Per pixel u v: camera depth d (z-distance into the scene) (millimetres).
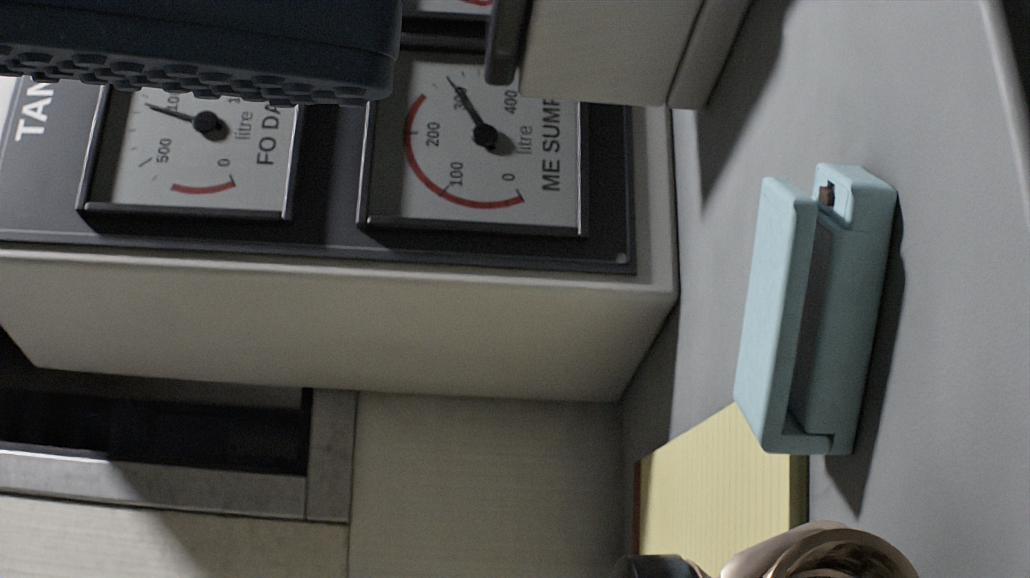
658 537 612
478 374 750
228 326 682
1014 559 246
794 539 267
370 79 103
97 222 612
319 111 652
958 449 284
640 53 547
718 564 486
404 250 623
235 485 759
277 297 639
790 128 448
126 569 732
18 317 679
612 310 646
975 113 283
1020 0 277
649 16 519
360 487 774
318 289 627
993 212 272
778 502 411
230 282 621
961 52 292
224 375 767
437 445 791
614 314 652
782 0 462
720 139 562
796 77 442
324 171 637
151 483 753
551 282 627
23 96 640
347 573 750
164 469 758
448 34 681
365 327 678
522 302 638
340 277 618
